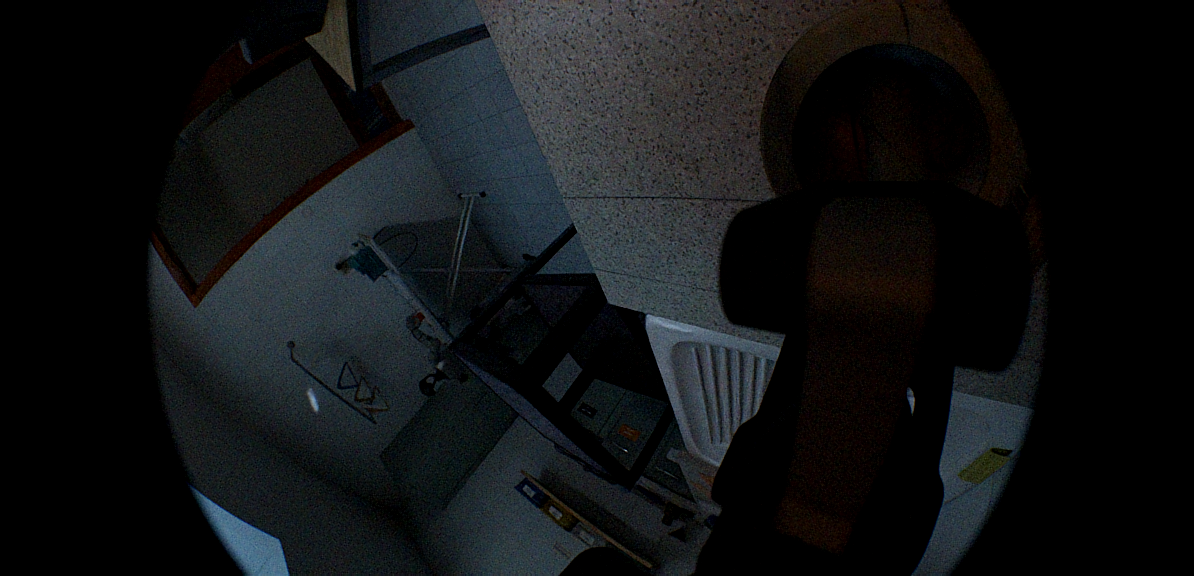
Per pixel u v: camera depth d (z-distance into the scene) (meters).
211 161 1.767
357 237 2.071
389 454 2.380
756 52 0.156
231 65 0.889
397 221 2.289
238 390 1.463
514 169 1.894
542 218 2.099
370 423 2.326
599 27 0.197
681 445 1.862
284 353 1.745
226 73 0.913
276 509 1.169
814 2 0.117
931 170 0.098
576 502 2.237
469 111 1.731
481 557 2.068
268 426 1.644
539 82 0.261
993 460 0.200
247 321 1.513
